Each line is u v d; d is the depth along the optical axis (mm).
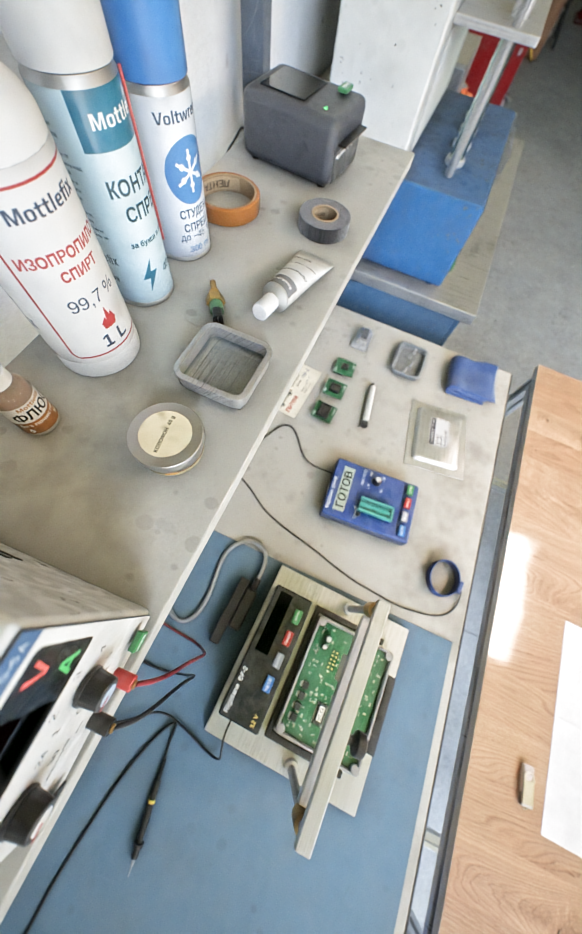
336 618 556
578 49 4261
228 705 477
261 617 557
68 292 251
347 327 854
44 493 286
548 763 580
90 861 438
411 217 759
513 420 1857
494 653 641
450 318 898
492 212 1046
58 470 295
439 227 753
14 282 235
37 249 219
